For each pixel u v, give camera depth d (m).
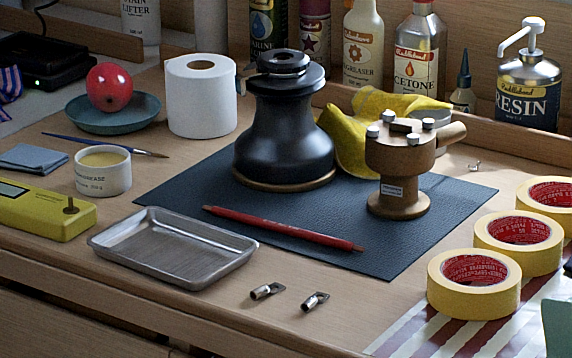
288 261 1.743
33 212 1.802
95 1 2.614
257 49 2.289
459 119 2.049
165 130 2.114
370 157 1.817
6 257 1.774
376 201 1.863
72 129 2.119
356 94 2.133
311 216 1.847
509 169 1.982
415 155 1.794
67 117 2.161
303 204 1.879
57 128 2.123
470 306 1.602
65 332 1.782
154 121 2.146
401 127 1.820
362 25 2.171
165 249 1.767
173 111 2.083
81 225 1.805
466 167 1.989
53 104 2.209
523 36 2.144
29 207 1.815
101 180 1.894
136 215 1.815
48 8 2.633
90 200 1.901
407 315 1.623
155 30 2.438
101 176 1.892
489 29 2.172
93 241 1.756
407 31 2.122
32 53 2.335
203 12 2.301
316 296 1.663
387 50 2.291
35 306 1.797
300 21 2.252
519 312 1.628
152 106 2.167
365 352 1.552
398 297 1.662
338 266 1.729
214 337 1.616
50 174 1.976
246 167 1.921
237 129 2.116
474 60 2.206
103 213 1.865
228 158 2.014
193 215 1.852
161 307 1.648
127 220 1.803
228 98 2.076
